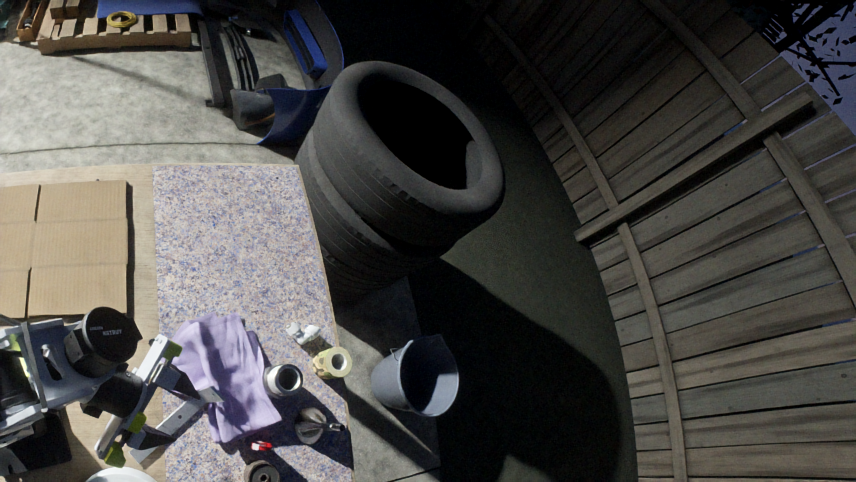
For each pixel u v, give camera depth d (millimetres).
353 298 1338
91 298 600
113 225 650
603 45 1141
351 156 806
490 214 723
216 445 525
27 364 297
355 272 1098
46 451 507
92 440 525
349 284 1176
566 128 1674
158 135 1756
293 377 520
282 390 487
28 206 663
